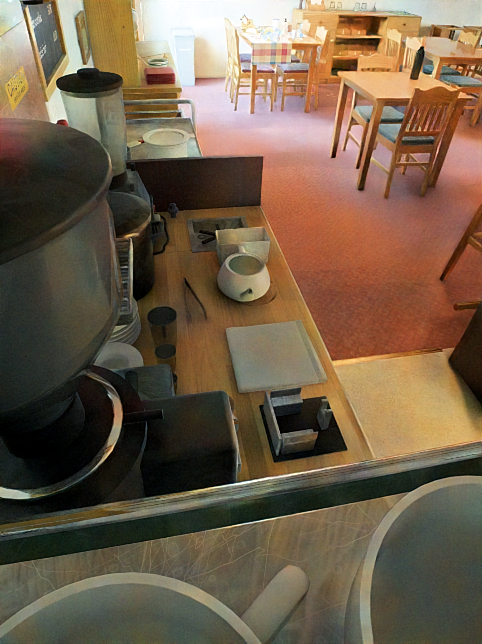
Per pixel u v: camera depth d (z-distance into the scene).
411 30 5.794
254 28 4.922
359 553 0.191
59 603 0.120
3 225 0.170
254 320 0.978
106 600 0.128
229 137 4.346
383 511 0.206
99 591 0.123
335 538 0.196
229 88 5.746
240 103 5.243
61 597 0.119
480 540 0.168
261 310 1.004
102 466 0.337
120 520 0.160
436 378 2.043
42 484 0.318
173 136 1.598
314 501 0.210
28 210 0.179
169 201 1.319
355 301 2.454
